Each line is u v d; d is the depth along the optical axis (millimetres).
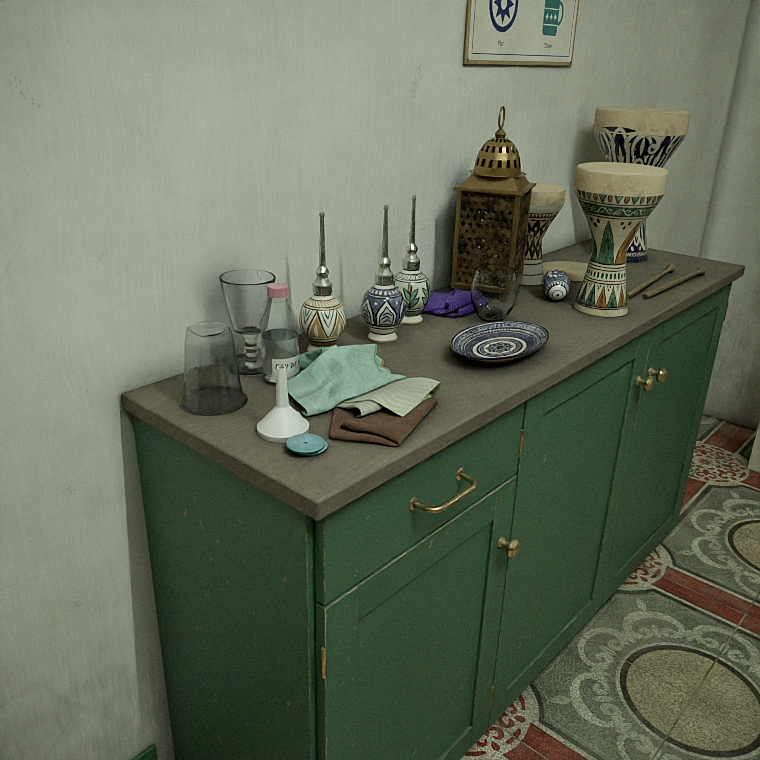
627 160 1763
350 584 967
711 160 2671
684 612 1949
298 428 974
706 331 1854
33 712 1145
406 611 1112
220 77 1068
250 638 1071
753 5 2522
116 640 1228
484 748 1551
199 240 1122
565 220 1975
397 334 1346
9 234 911
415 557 1072
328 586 930
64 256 971
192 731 1319
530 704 1659
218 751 1267
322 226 1173
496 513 1232
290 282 1289
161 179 1045
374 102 1315
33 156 906
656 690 1705
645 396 1628
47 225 943
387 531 997
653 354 1588
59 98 909
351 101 1273
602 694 1690
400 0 1291
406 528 1031
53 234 952
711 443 2819
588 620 1912
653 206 1376
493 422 1134
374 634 1061
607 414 1504
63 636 1146
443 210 1559
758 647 1839
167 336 1129
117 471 1132
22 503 1029
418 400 1044
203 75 1047
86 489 1100
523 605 1462
